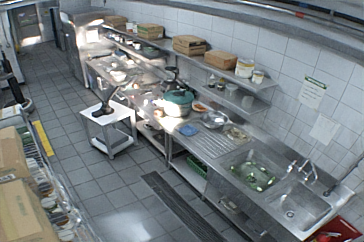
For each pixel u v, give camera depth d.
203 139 2.597
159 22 3.189
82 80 5.058
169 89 3.266
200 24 2.559
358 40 1.261
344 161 1.749
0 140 1.283
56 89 5.256
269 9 1.690
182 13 2.707
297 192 2.110
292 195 2.177
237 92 2.475
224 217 2.634
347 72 1.458
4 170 1.120
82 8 4.545
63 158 3.459
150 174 3.231
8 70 3.659
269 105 2.272
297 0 1.490
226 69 2.276
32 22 8.091
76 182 3.085
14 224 0.774
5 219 0.785
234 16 2.052
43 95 5.044
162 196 2.933
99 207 2.763
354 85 1.451
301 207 2.101
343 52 1.373
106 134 3.083
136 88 3.413
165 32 3.188
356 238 1.740
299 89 1.912
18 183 0.956
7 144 1.255
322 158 1.954
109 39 4.139
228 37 2.322
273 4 1.692
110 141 3.437
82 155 3.521
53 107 4.625
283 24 1.680
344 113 1.617
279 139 2.348
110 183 3.090
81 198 2.867
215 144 2.530
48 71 6.156
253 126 2.569
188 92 2.933
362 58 1.266
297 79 1.885
